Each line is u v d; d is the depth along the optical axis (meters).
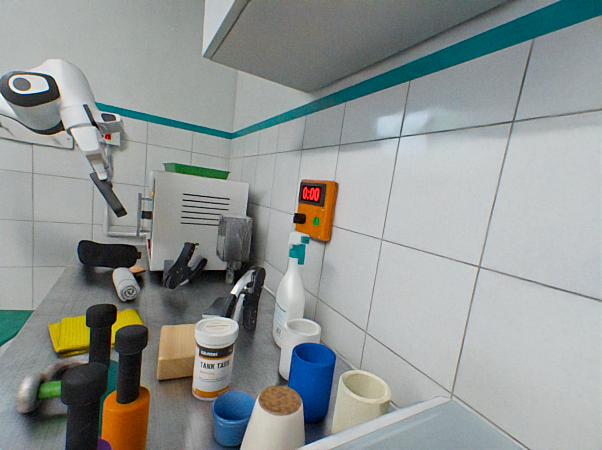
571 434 0.344
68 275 0.984
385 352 0.587
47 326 0.672
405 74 0.572
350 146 0.709
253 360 0.640
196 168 1.122
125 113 1.381
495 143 0.424
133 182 1.447
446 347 0.476
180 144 1.511
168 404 0.489
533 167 0.383
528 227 0.385
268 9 0.506
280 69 0.744
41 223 1.317
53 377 0.492
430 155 0.515
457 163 0.472
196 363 0.505
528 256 0.384
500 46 0.425
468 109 0.461
